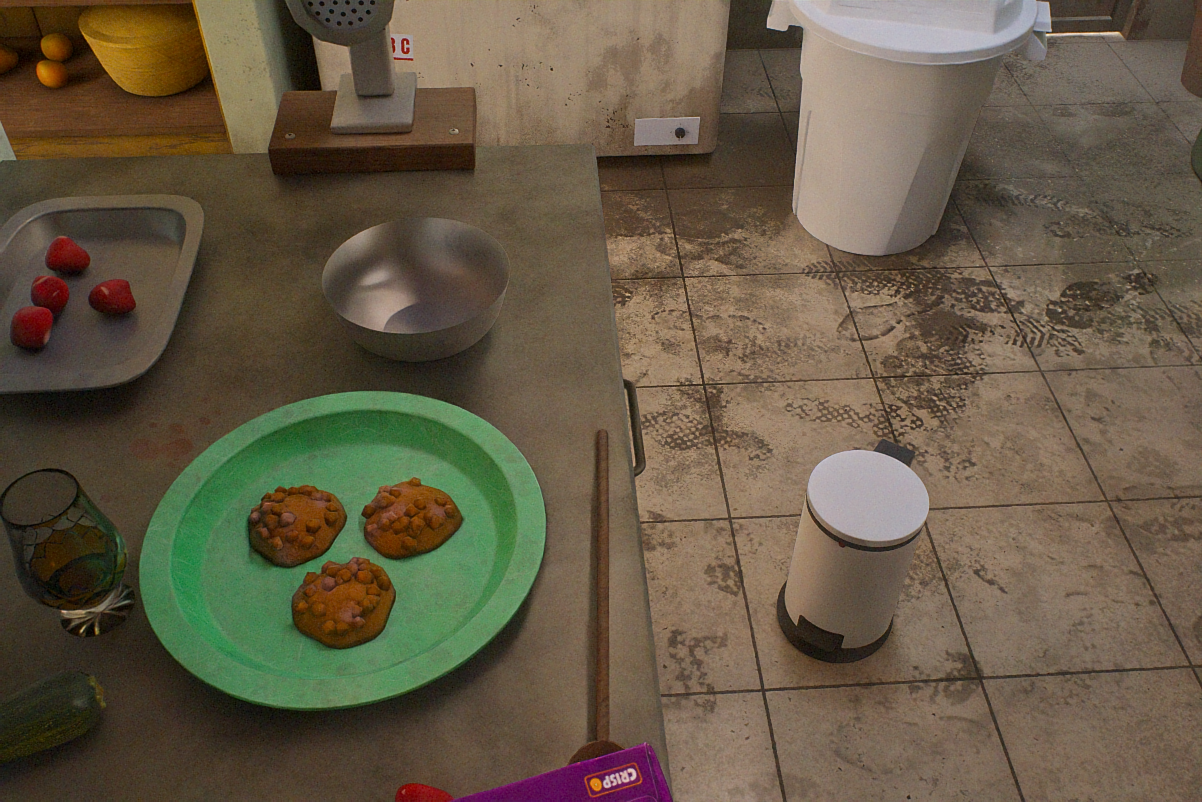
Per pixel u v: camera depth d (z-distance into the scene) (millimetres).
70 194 1068
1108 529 1874
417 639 713
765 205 2539
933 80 2072
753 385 2117
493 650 711
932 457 1988
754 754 1579
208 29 2248
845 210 2338
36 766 653
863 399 2092
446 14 2332
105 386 846
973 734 1603
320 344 918
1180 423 2054
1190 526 1880
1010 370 2152
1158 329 2242
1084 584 1793
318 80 2854
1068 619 1745
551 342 922
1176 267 2387
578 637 719
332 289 896
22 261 982
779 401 2086
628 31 2385
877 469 1591
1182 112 2847
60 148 2624
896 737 1599
